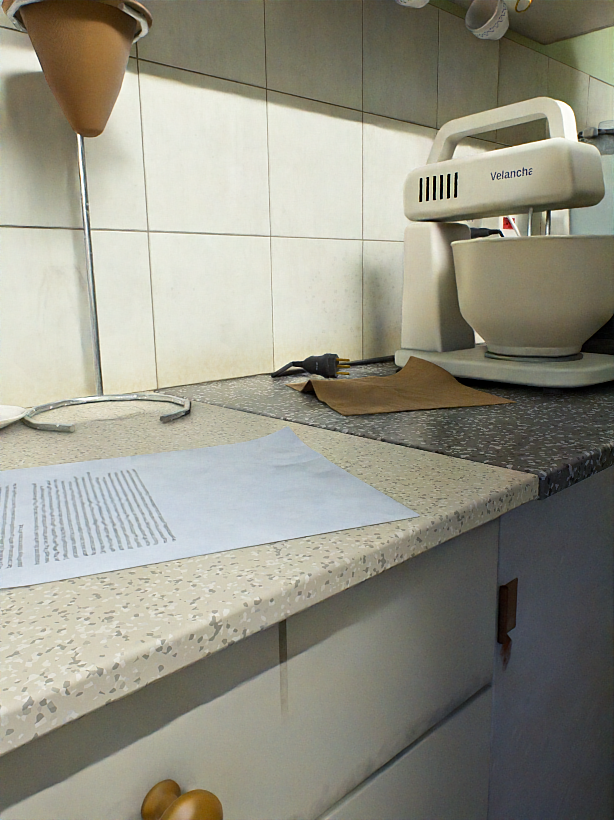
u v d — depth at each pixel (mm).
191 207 859
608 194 1701
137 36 666
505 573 525
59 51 601
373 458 515
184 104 833
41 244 734
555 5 1199
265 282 960
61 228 748
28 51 699
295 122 960
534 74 1387
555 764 645
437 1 1156
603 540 657
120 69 635
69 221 752
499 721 550
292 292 998
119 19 610
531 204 806
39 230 731
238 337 939
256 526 376
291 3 928
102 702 245
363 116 1055
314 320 1037
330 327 1063
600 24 1295
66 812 271
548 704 615
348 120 1033
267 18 904
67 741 267
